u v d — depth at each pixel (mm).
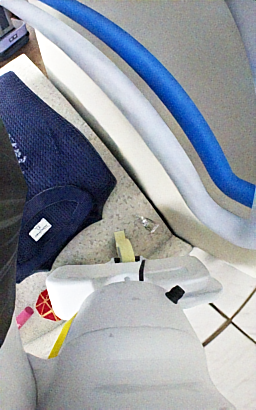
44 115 165
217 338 104
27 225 183
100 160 200
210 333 114
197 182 50
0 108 141
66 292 127
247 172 69
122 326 54
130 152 194
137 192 265
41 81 189
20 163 169
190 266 159
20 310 232
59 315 129
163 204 237
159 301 76
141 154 172
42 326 249
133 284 93
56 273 158
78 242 249
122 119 144
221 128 65
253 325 88
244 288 130
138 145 161
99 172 201
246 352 70
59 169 185
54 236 201
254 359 59
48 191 183
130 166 236
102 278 158
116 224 263
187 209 175
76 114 218
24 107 153
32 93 155
